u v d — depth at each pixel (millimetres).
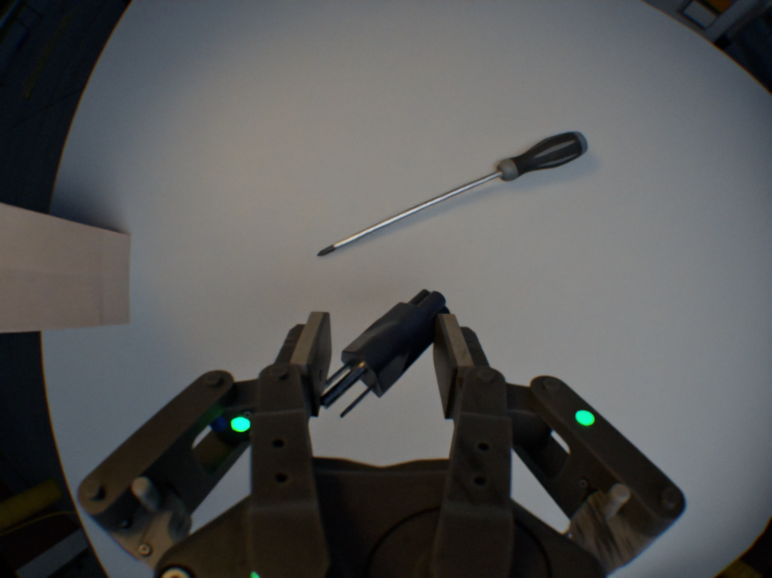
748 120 334
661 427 315
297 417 68
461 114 337
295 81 343
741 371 314
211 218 337
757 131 333
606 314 325
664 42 342
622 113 336
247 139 340
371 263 331
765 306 317
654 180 331
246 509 50
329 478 60
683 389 317
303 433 64
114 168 344
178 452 63
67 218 343
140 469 52
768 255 321
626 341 322
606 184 331
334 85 342
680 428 314
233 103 343
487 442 63
